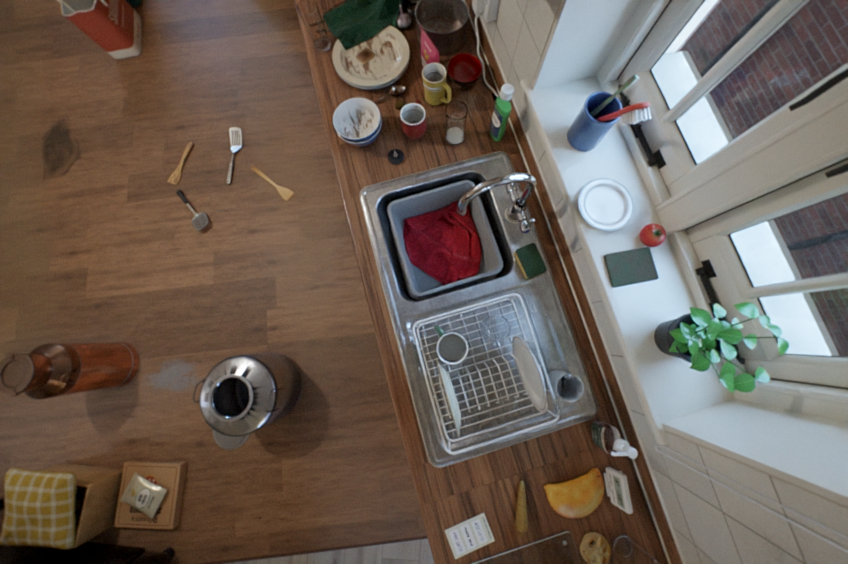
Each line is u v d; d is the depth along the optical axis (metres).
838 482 0.417
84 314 1.863
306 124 2.098
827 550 0.432
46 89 2.143
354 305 1.884
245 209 1.988
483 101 1.107
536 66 0.839
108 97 2.132
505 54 1.000
